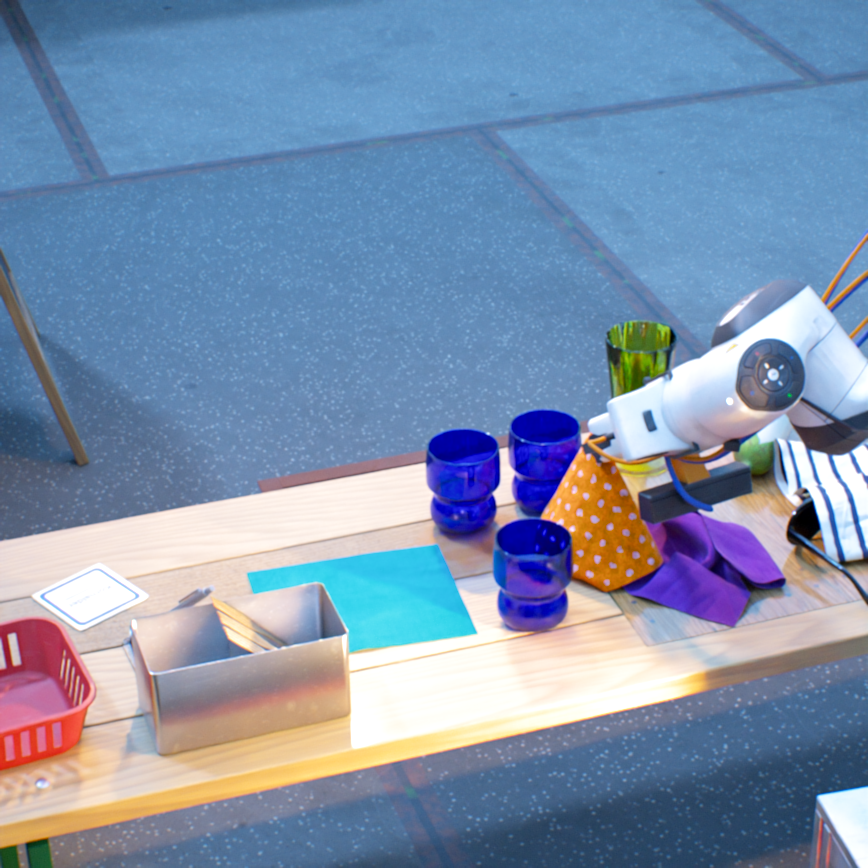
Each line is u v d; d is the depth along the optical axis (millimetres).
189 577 2370
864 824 2126
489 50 6083
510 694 2177
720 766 3289
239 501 2508
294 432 4203
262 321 4622
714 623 2280
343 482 2543
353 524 2462
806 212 5085
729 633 2265
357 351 4496
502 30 6230
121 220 5094
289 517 2476
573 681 2195
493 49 6090
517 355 4471
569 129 5556
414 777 3276
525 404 4289
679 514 2166
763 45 6097
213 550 2417
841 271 2145
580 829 3165
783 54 6031
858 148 5426
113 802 2038
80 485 4038
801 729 3365
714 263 4846
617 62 5987
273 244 4964
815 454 2529
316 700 2123
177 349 4514
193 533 2449
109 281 4805
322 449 4144
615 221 5052
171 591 2347
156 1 6505
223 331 4583
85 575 2372
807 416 2090
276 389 4356
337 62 6014
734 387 2006
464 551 2410
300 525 2461
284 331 4580
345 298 4714
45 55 6103
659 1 6443
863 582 2343
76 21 6357
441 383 4369
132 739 2120
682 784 3252
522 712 2153
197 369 4435
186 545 2427
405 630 2275
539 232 5003
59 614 2307
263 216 5102
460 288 4750
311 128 5585
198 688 2069
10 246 4975
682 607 2301
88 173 5346
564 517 2358
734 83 5835
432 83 5860
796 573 2361
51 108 5739
